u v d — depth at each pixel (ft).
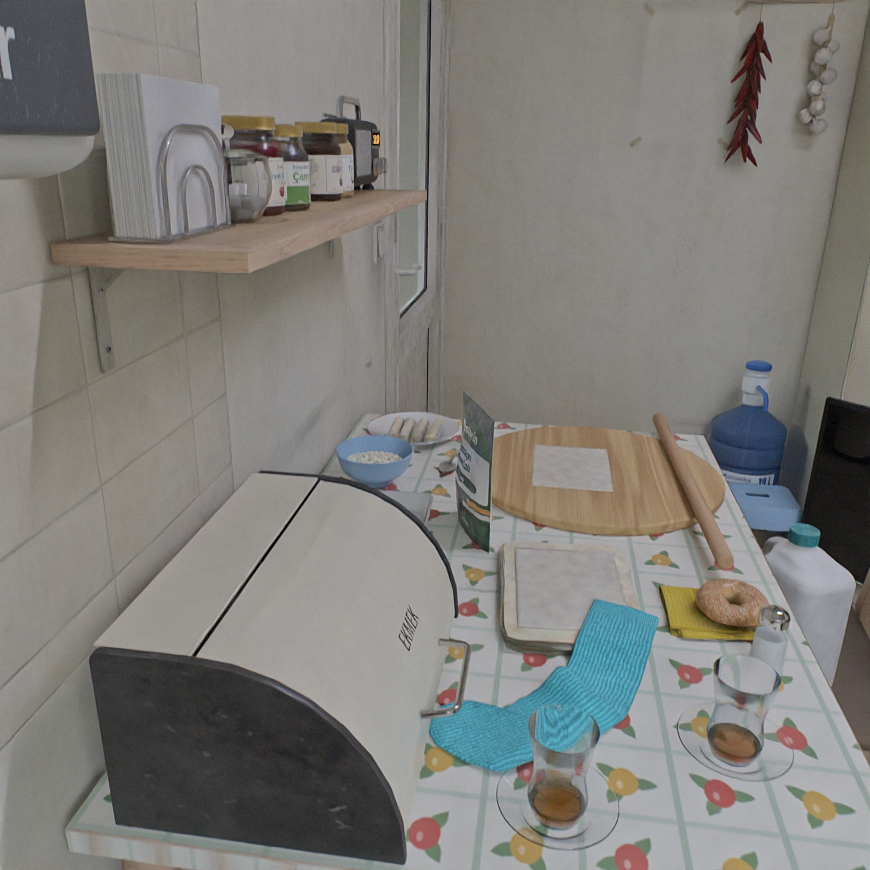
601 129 9.152
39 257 2.060
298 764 2.083
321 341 4.716
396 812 2.097
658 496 4.325
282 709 2.026
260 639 2.167
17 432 2.021
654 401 10.173
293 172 3.075
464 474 3.904
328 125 3.582
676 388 10.073
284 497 2.966
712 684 2.916
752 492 8.942
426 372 9.543
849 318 8.301
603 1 8.701
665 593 3.440
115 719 2.122
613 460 4.808
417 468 4.794
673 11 8.638
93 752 2.488
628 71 8.904
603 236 9.559
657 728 2.689
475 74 9.143
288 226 2.596
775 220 9.219
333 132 3.614
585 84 9.013
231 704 2.045
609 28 8.783
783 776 2.494
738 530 4.098
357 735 2.090
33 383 2.071
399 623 2.600
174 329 2.837
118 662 2.051
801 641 3.182
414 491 4.477
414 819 2.307
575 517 4.060
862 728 4.085
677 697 2.843
